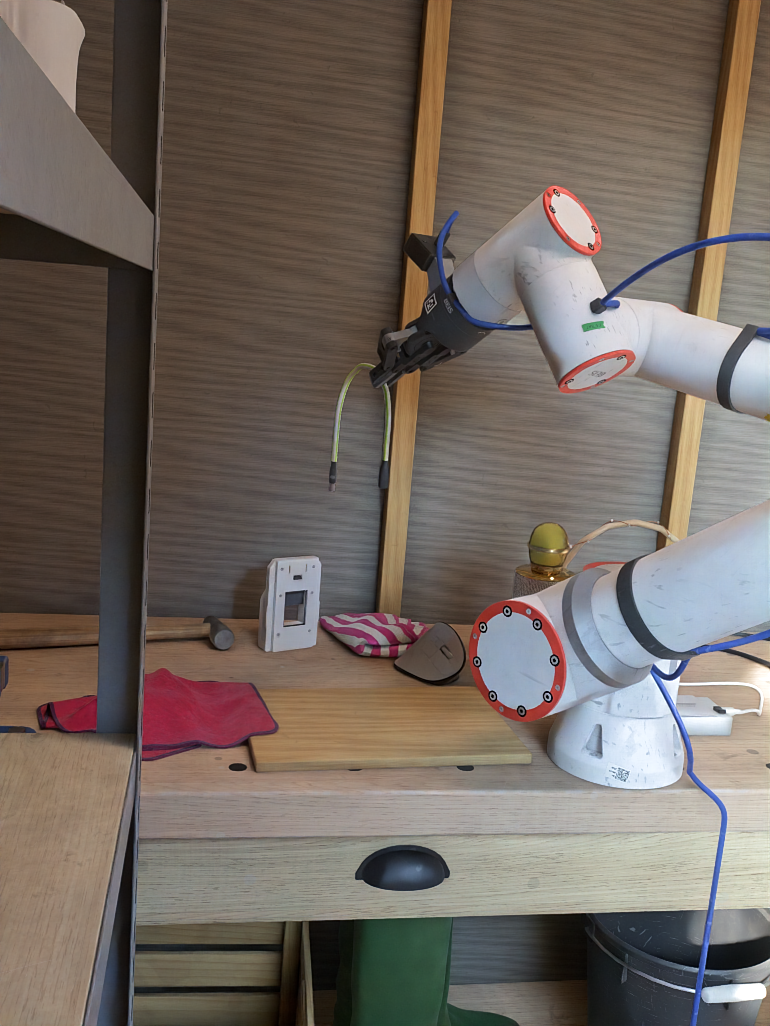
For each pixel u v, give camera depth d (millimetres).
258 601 1567
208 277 1457
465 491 1587
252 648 1401
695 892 1167
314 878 1082
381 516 1572
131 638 847
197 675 1285
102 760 807
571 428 1595
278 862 1072
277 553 1557
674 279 1574
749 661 1522
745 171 1558
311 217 1464
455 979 1764
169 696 1128
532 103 1484
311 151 1446
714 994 1308
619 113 1508
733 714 1273
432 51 1413
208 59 1399
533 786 1052
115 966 905
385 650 1403
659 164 1533
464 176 1489
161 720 1098
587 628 915
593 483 1620
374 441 1547
